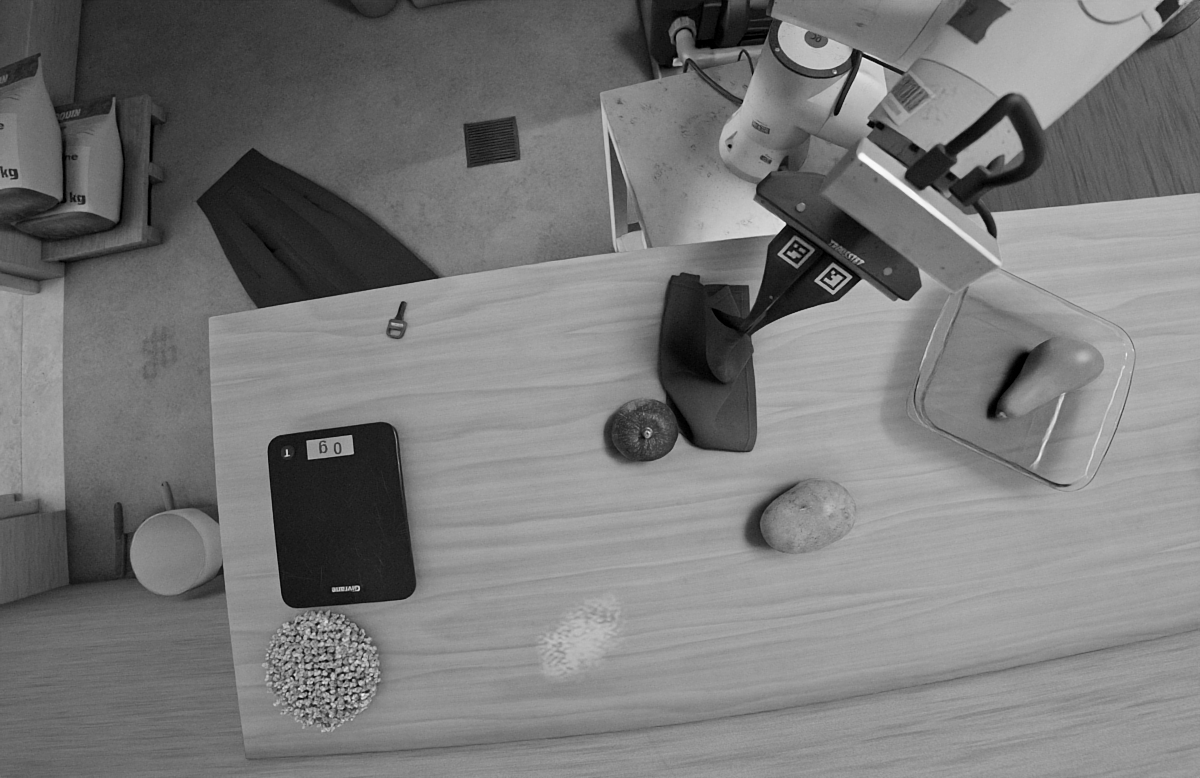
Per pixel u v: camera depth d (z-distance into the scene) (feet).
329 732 1.462
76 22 5.102
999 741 1.168
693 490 1.527
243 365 1.600
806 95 1.579
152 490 4.507
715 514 1.518
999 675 1.439
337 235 4.686
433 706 1.467
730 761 1.269
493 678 1.474
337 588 1.456
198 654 2.405
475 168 4.796
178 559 3.802
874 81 1.497
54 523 4.384
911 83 0.649
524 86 4.890
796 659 1.463
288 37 5.033
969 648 1.453
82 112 4.443
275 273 4.633
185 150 4.907
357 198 4.791
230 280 4.727
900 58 0.863
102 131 4.327
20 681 2.221
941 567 1.484
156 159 4.905
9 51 4.567
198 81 5.001
